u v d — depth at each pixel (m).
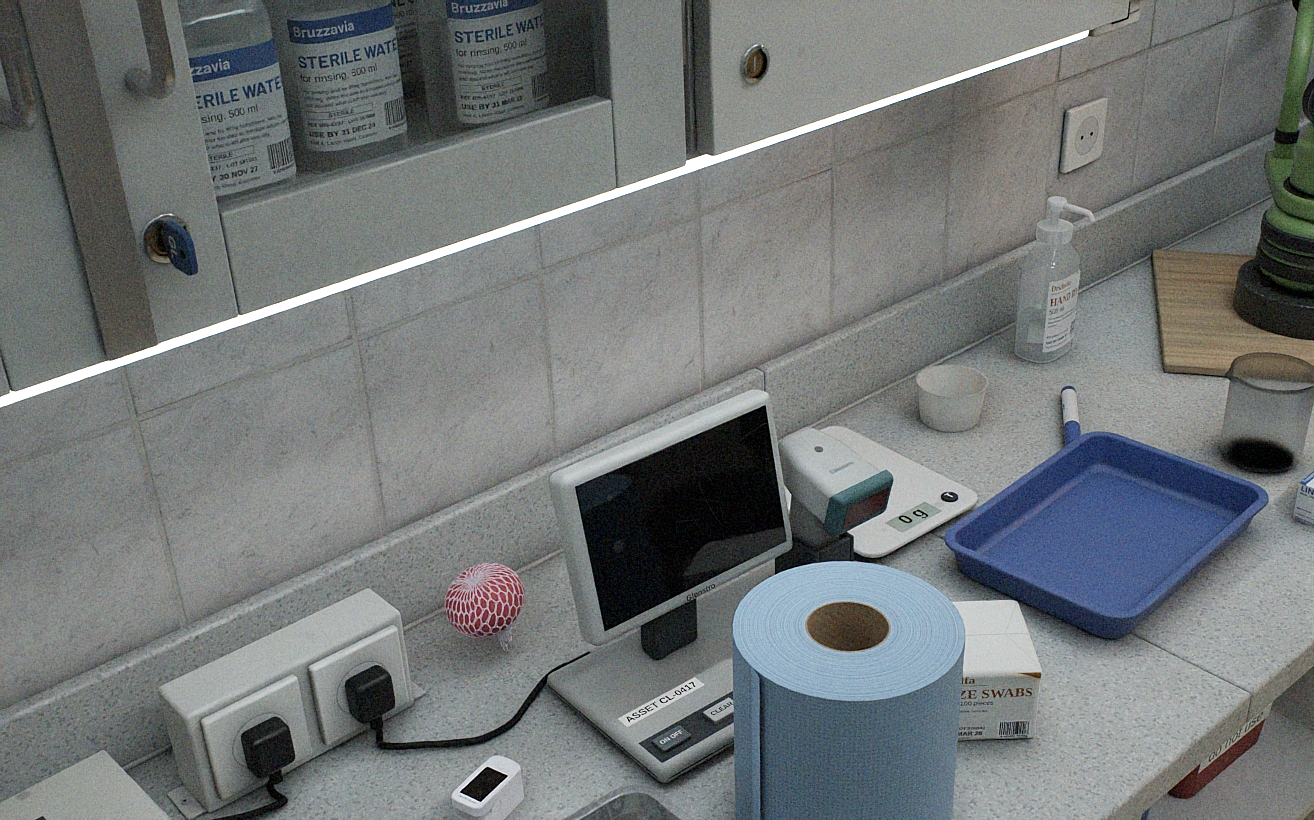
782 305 1.685
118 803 1.017
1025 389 1.819
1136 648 1.379
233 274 0.825
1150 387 1.813
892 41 1.121
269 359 1.265
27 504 1.166
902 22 1.121
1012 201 1.915
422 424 1.400
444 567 1.450
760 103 1.051
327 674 1.250
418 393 1.384
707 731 1.267
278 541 1.337
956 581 1.480
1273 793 1.877
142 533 1.243
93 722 1.247
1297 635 1.387
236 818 1.214
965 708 1.257
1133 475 1.628
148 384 1.198
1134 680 1.340
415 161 0.877
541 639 1.422
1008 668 1.243
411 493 1.421
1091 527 1.550
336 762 1.283
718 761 1.267
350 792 1.250
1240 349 1.862
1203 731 1.279
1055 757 1.257
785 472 1.364
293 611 1.346
